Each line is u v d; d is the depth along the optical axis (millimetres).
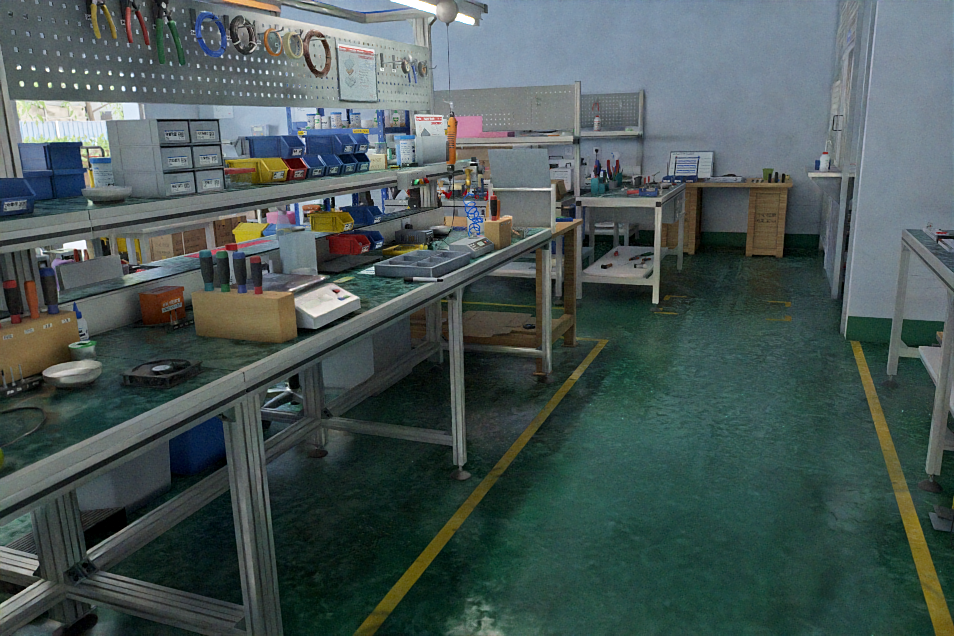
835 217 6035
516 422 3449
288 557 2401
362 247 2834
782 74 7587
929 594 2132
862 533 2455
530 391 3847
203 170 2185
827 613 2062
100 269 2235
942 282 2694
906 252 3631
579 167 5940
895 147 4264
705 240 8235
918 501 2650
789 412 3484
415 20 3765
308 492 2830
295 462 3090
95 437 1307
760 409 3529
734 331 4848
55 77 1867
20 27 1773
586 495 2753
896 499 2666
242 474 1666
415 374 4160
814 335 4713
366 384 3491
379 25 9010
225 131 10159
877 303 4487
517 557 2368
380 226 3372
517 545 2436
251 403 1677
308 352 1871
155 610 1880
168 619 1872
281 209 3058
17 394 1538
